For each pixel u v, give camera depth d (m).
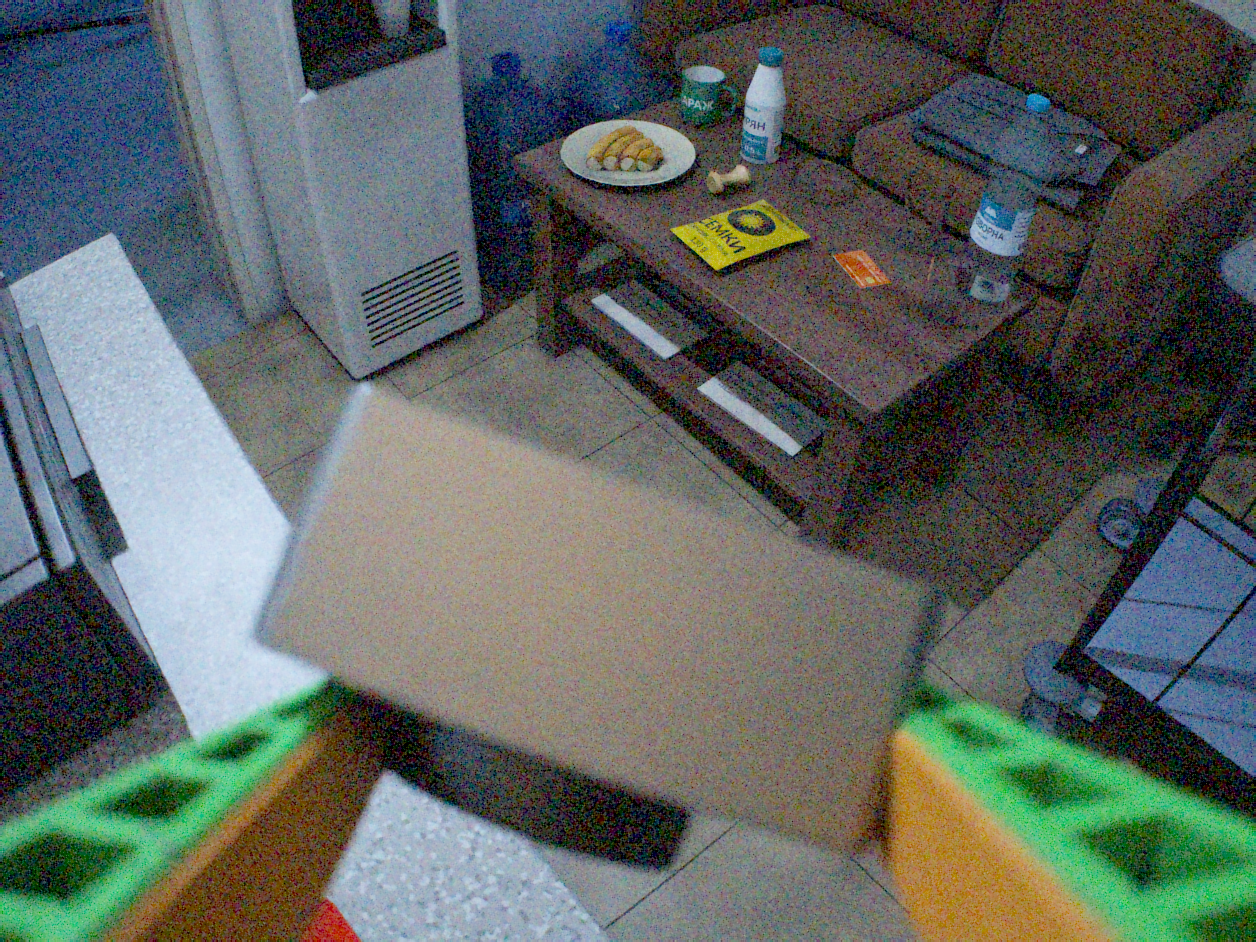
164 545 0.387
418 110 1.454
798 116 1.759
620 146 1.498
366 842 0.304
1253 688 1.107
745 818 0.066
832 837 0.066
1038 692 1.179
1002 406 1.768
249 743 0.068
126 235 2.129
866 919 1.110
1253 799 1.008
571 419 1.710
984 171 1.539
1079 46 1.630
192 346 1.835
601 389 1.765
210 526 0.396
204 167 1.572
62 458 0.374
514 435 1.680
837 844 0.066
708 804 0.066
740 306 1.267
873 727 0.068
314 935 0.275
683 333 1.656
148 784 0.055
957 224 1.586
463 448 0.071
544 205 1.566
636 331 1.656
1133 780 0.051
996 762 0.058
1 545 0.268
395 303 1.686
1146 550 0.973
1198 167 1.325
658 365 1.609
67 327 0.490
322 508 0.069
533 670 0.067
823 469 1.309
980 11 1.789
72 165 2.409
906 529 1.556
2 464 0.293
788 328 1.238
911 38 1.958
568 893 0.296
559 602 0.069
